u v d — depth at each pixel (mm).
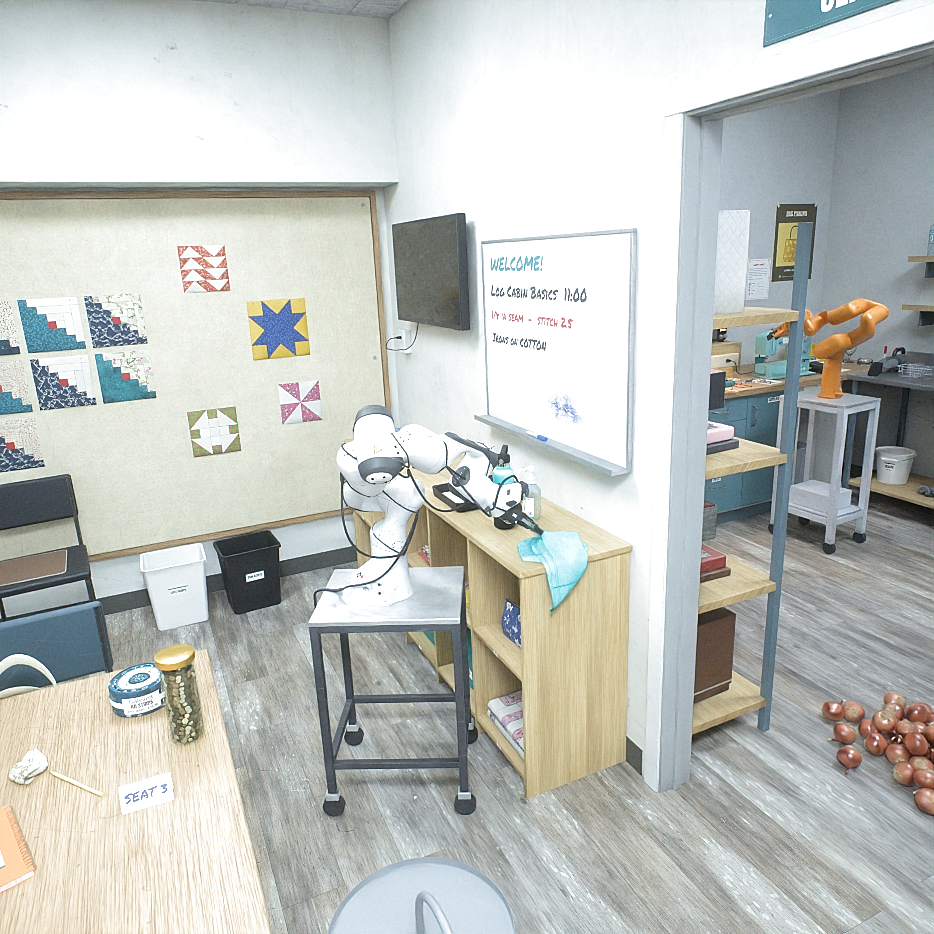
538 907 1966
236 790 1373
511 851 2155
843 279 5228
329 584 2370
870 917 1895
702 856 2107
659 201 1932
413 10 3158
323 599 2266
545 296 2504
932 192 4570
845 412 3859
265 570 3693
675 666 2248
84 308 3363
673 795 2347
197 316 3578
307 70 3330
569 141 2260
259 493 3919
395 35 3382
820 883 2002
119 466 3587
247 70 3225
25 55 2880
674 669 2250
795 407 2306
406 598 2248
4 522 3300
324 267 3784
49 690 1731
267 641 3419
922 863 2051
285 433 3902
